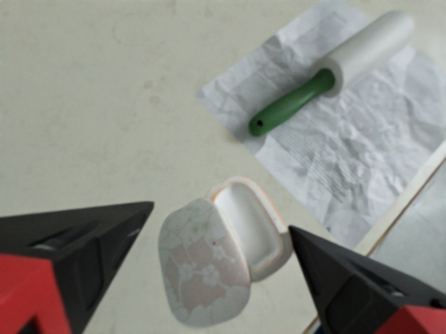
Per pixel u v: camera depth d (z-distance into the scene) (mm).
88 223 58
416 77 249
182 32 263
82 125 223
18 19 264
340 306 63
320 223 198
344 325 60
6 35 256
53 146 215
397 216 203
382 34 186
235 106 233
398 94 242
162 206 200
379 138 225
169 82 241
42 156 212
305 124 228
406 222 1078
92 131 221
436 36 269
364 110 235
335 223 198
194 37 261
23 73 240
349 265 65
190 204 102
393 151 221
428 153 221
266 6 279
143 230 193
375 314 50
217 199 114
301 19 273
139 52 252
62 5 272
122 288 179
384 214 202
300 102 204
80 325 51
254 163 214
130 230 74
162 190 204
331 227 197
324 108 234
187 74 244
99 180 206
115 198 201
